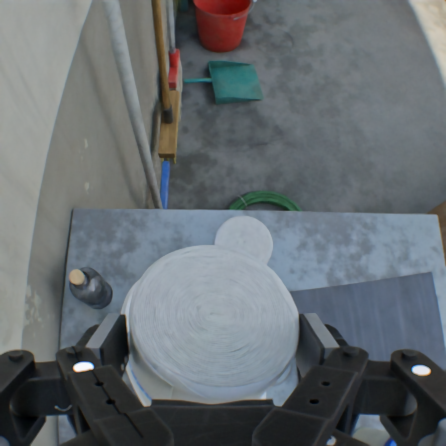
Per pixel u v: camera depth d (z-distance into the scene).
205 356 0.140
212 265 0.165
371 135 1.788
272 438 0.066
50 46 0.414
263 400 0.096
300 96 1.846
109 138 0.747
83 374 0.093
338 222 0.550
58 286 0.486
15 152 0.356
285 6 2.091
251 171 1.688
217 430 0.081
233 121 1.774
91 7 0.548
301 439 0.065
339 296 0.495
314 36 2.008
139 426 0.069
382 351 0.471
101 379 0.091
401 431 0.101
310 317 0.153
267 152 1.724
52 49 0.422
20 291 0.372
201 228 0.539
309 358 0.138
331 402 0.082
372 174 1.713
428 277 0.508
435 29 2.143
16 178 0.362
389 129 1.808
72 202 0.543
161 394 0.146
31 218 0.403
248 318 0.152
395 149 1.769
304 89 1.863
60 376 0.109
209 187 1.653
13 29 0.313
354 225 0.550
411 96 1.898
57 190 0.482
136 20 0.924
